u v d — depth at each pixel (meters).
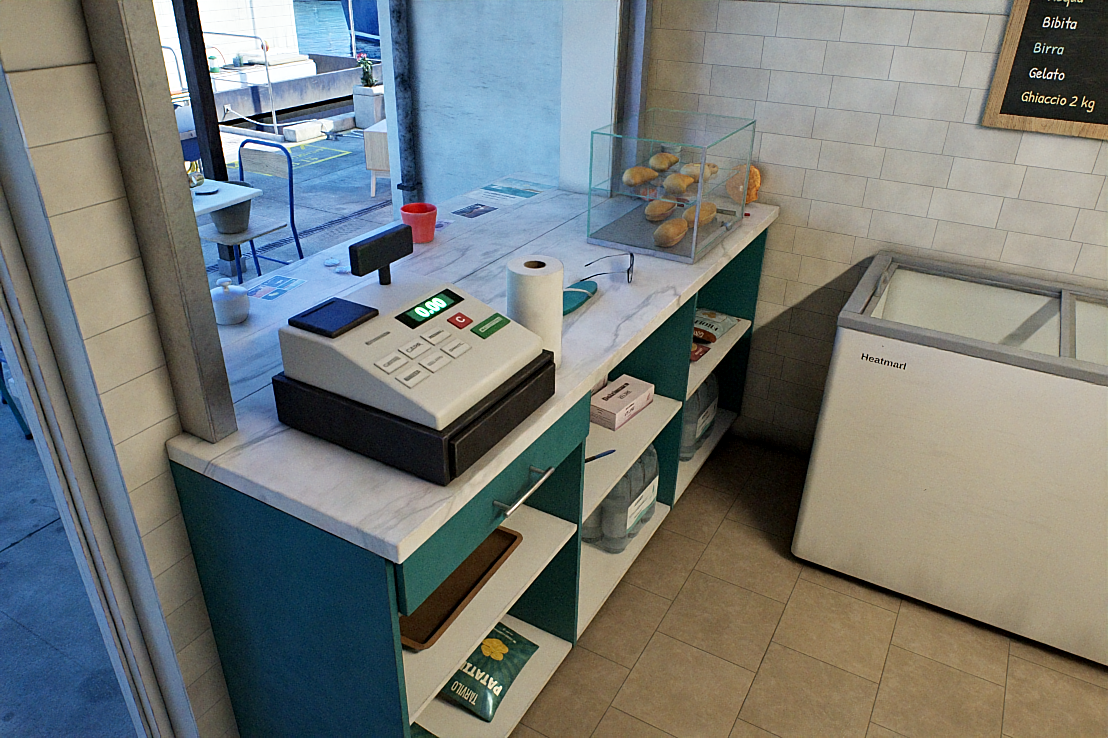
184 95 5.956
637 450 2.216
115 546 1.523
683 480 2.771
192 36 4.055
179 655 1.600
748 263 2.896
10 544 2.601
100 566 1.523
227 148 7.400
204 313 1.342
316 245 5.135
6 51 1.065
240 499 1.384
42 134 1.126
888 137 2.509
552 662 2.067
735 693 2.130
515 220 2.584
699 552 2.620
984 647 2.281
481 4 3.592
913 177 2.519
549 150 3.721
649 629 2.324
